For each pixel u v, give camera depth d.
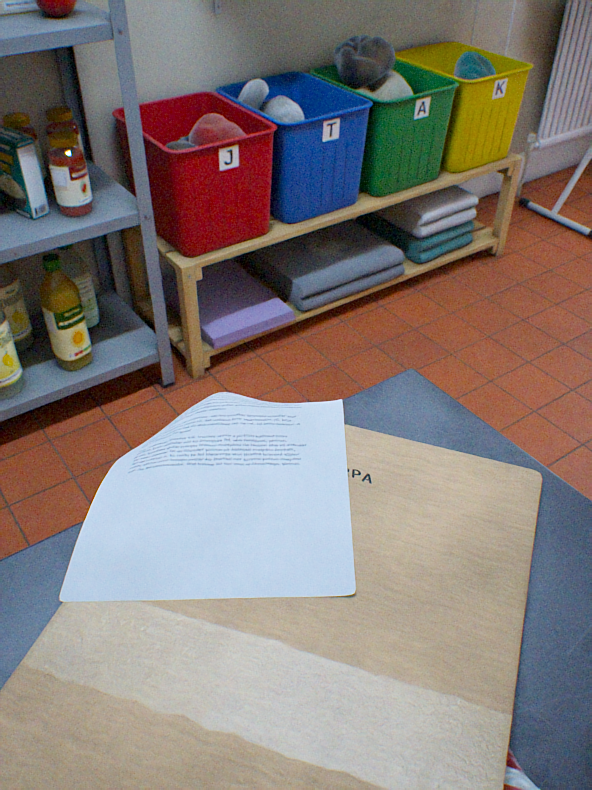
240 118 1.806
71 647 0.340
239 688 0.320
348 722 0.307
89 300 1.866
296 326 2.140
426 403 0.485
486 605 0.357
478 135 2.119
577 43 2.567
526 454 0.449
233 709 0.312
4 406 1.671
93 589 0.365
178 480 0.423
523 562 0.380
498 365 2.002
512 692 0.319
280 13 1.933
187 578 0.369
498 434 0.462
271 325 1.999
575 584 0.375
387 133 1.905
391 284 2.220
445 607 0.355
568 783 0.300
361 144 1.884
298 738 0.302
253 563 0.374
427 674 0.325
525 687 0.332
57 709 0.316
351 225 2.299
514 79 2.075
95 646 0.340
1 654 0.342
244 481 0.421
